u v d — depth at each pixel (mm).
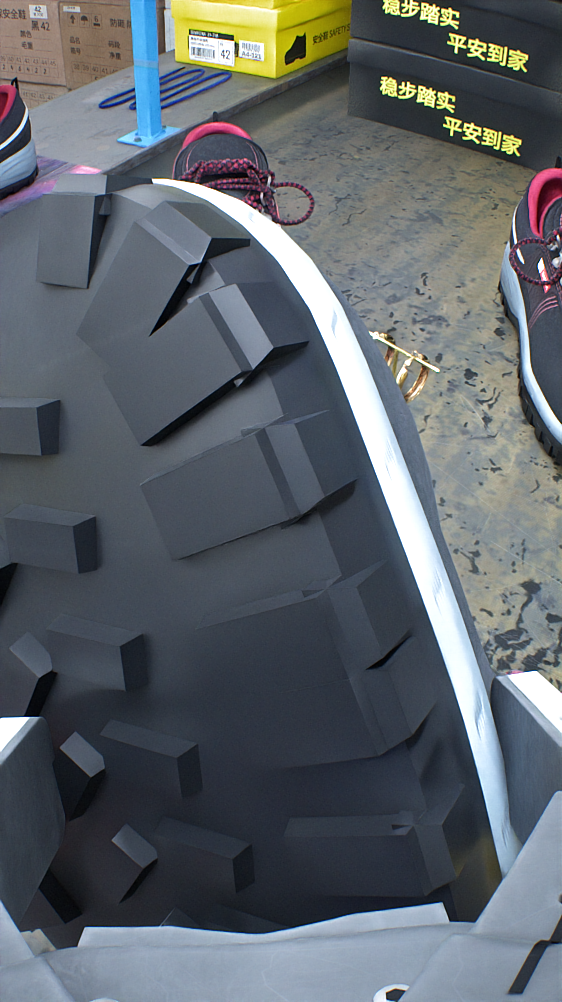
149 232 103
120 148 1011
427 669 105
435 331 728
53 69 2407
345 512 102
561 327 611
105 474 116
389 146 1017
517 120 952
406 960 55
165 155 990
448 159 995
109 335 110
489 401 663
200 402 102
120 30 2154
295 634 98
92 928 65
